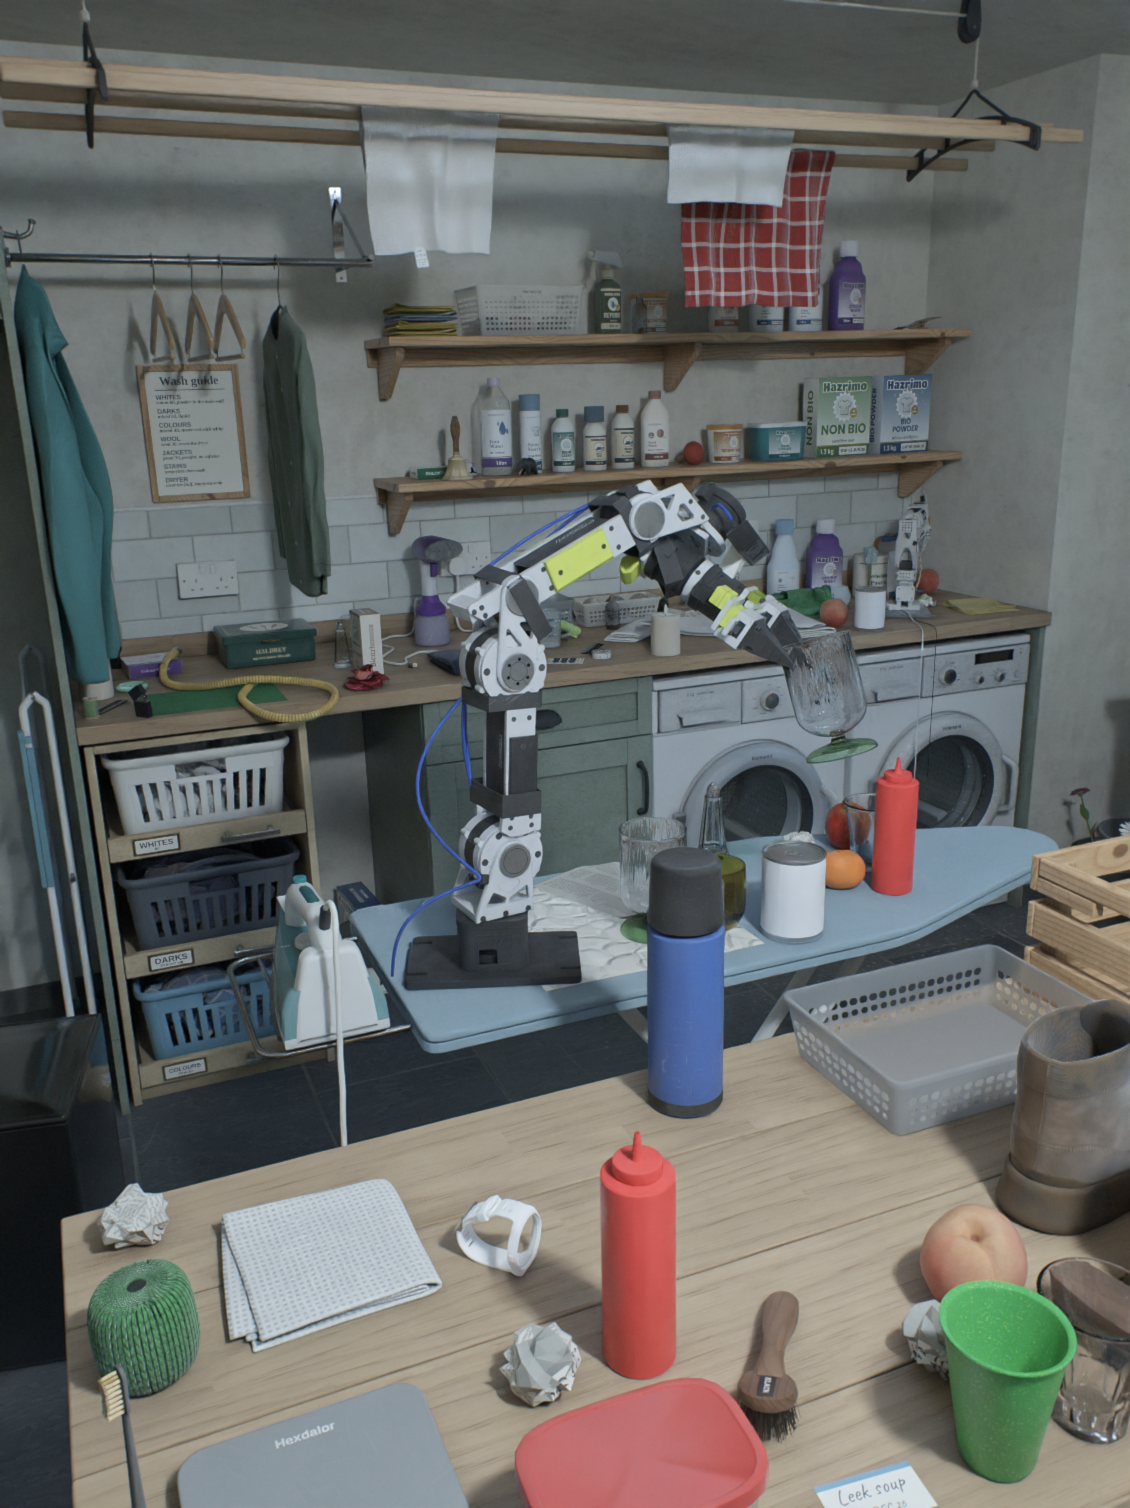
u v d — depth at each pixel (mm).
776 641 1436
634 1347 910
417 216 2385
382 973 1537
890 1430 871
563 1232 1078
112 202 2939
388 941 1605
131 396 3060
